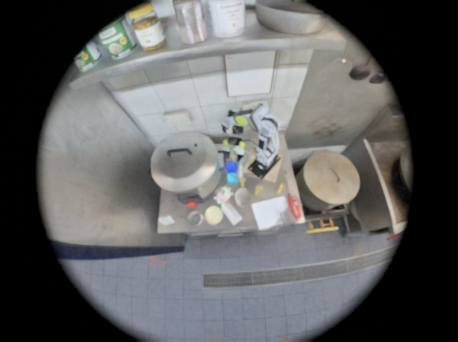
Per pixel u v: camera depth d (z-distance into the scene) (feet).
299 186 4.199
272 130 2.383
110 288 5.298
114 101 2.553
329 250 5.179
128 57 1.399
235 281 5.376
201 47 1.327
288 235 5.533
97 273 5.542
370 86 2.577
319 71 2.379
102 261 5.721
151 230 3.406
